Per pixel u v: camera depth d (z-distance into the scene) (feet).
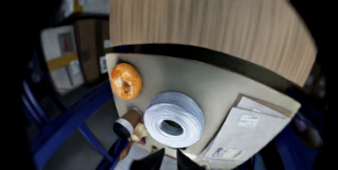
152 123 0.838
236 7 0.267
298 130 0.927
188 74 0.694
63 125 0.471
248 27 0.307
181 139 0.865
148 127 0.885
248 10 0.252
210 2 0.294
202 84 0.707
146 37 0.490
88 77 1.108
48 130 0.369
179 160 0.366
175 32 0.441
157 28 0.446
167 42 0.485
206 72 0.647
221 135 0.879
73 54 0.743
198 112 0.741
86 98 0.804
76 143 1.572
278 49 0.293
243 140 0.836
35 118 0.337
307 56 0.199
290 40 0.225
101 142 1.848
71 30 0.570
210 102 0.772
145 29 0.460
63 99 1.575
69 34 0.568
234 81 0.615
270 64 0.360
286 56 0.286
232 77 0.605
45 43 0.328
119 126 0.769
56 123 0.453
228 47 0.409
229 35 0.371
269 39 0.290
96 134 1.979
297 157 0.394
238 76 0.585
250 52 0.378
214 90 0.704
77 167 1.152
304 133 0.782
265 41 0.307
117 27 0.473
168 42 0.484
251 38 0.334
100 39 1.047
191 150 1.263
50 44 0.390
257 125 0.688
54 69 0.547
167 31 0.446
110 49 1.341
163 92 0.844
